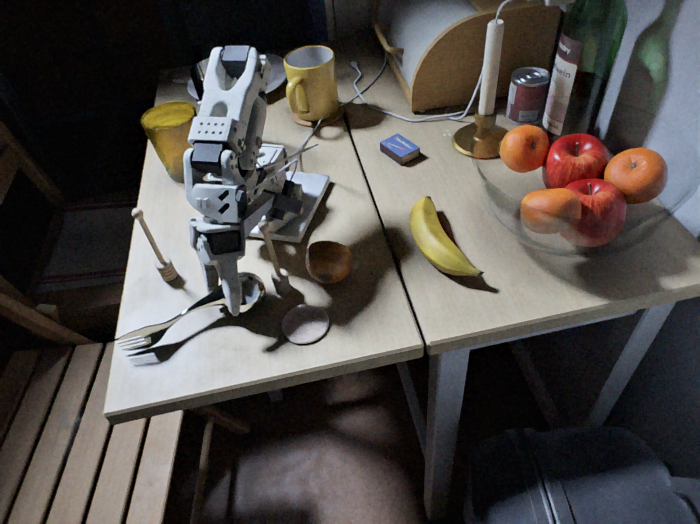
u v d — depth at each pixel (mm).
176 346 563
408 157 754
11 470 783
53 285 1050
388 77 950
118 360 557
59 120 2438
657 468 572
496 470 615
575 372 1031
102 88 2321
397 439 1220
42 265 1101
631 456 591
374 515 1107
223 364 541
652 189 552
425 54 783
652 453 606
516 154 615
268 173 654
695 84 587
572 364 1037
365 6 1101
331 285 604
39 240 1864
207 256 525
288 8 2617
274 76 970
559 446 636
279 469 1196
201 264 582
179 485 1191
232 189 525
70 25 2114
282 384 534
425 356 1373
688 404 710
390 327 554
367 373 1353
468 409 1257
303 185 725
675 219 627
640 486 546
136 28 2171
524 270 592
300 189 697
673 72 616
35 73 2221
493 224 650
